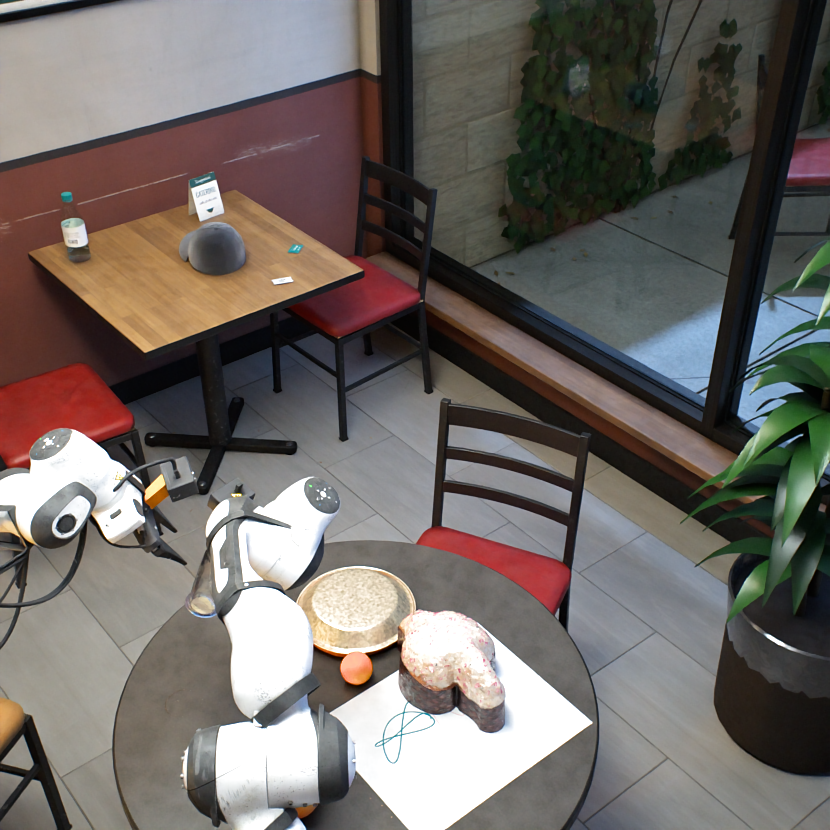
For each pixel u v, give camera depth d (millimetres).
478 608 2355
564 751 2067
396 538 3643
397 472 3917
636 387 3720
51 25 3483
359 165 4449
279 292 3444
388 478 3891
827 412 2397
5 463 3264
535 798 1990
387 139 4305
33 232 3742
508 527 3677
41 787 2923
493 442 4049
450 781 2018
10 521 1780
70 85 3598
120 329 3281
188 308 3373
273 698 1469
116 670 3223
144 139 3832
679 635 3290
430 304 4246
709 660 3214
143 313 3352
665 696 3113
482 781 2017
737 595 2662
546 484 3852
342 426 4030
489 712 2070
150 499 1900
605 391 3761
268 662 1478
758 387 2357
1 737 2485
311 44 4067
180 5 3703
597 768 2929
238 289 3462
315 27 4047
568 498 3790
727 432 3498
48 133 3624
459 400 4263
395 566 2461
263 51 3961
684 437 3549
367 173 4084
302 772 1442
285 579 1774
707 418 3518
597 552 3576
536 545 3605
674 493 3723
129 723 2138
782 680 2741
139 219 3854
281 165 4220
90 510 1787
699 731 3020
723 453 3481
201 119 3929
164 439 4034
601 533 3647
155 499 1903
